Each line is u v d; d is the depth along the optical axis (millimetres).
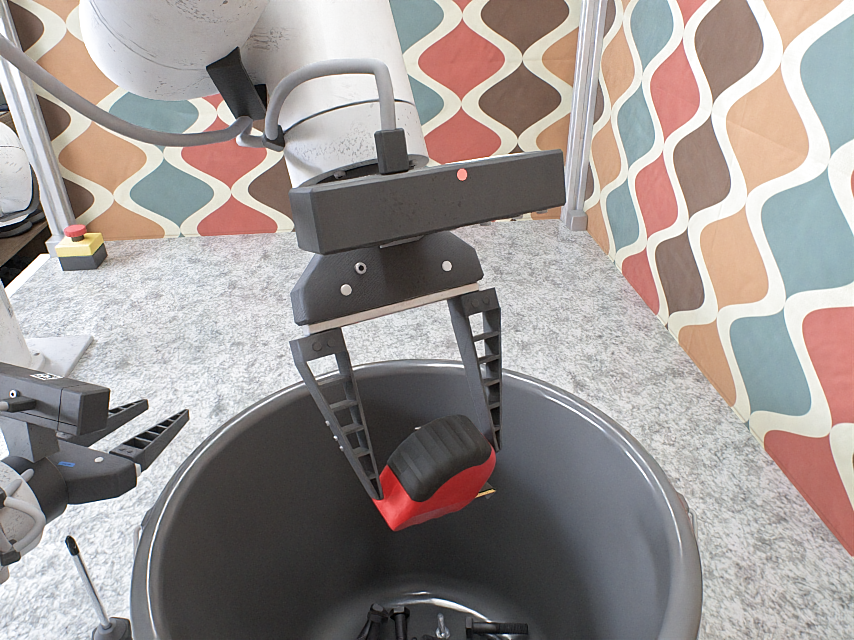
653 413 866
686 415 862
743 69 798
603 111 1283
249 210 1415
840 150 641
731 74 825
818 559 657
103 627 486
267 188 1393
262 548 513
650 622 375
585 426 488
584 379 937
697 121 917
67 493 462
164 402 906
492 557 595
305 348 315
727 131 842
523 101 1347
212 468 457
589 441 486
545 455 526
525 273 1244
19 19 1189
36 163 1289
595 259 1295
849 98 625
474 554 604
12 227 2582
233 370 972
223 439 470
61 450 493
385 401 553
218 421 867
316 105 308
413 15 1245
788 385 746
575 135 1354
